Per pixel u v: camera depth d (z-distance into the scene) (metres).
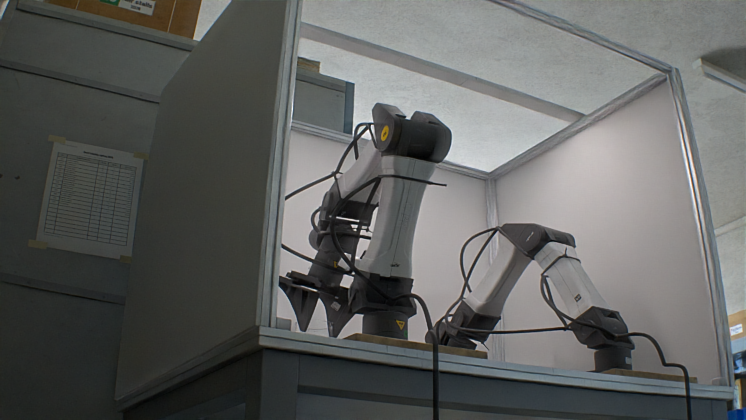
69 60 1.944
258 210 1.090
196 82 1.582
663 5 3.268
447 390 1.100
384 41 3.576
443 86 3.903
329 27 3.484
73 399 1.609
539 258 1.604
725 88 3.833
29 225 1.725
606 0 3.262
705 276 1.496
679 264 1.587
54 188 1.789
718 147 4.385
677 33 3.445
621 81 3.821
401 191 1.241
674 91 1.693
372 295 1.226
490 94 1.856
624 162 1.804
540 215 2.009
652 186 1.711
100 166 1.868
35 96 1.859
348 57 3.691
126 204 1.860
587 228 1.852
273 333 1.001
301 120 2.206
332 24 3.464
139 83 2.015
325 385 1.016
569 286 1.528
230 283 1.106
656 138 1.736
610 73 3.762
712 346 1.455
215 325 1.114
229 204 1.198
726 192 4.908
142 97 1.995
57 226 1.755
